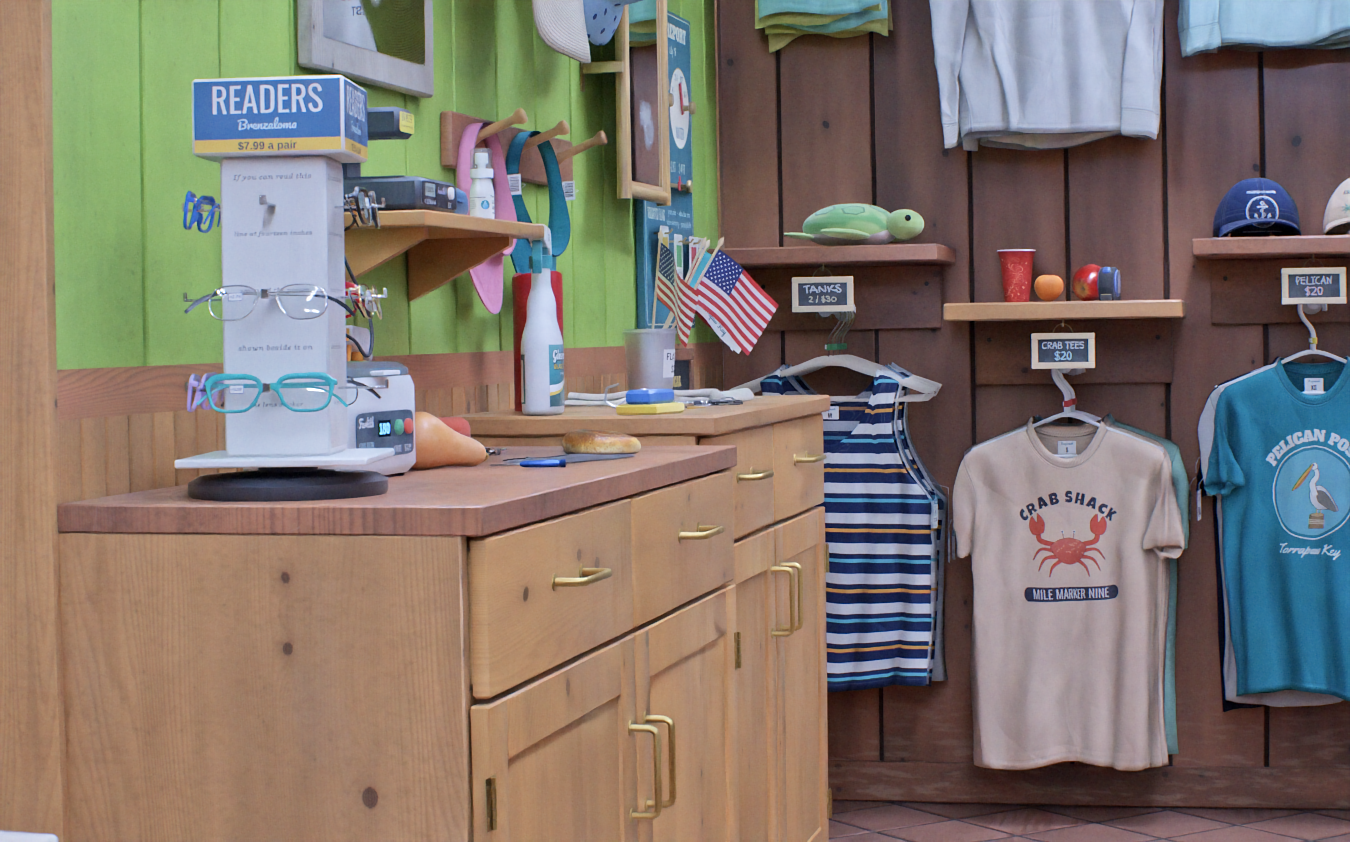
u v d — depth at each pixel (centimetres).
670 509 291.0
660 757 270.4
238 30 274.5
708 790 311.8
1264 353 494.0
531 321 340.3
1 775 232.2
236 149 232.1
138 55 249.5
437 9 341.8
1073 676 482.7
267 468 238.0
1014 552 483.3
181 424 259.3
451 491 241.4
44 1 228.7
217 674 227.5
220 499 232.2
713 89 514.2
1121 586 479.9
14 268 230.0
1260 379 471.6
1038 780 506.3
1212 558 497.3
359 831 224.6
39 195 229.1
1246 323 492.1
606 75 430.3
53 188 230.7
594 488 257.5
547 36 340.8
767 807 371.5
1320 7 466.8
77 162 236.4
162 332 255.0
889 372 495.6
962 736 511.1
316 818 225.6
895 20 509.5
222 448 269.8
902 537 490.1
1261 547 473.2
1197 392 496.9
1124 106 475.5
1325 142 488.9
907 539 489.2
